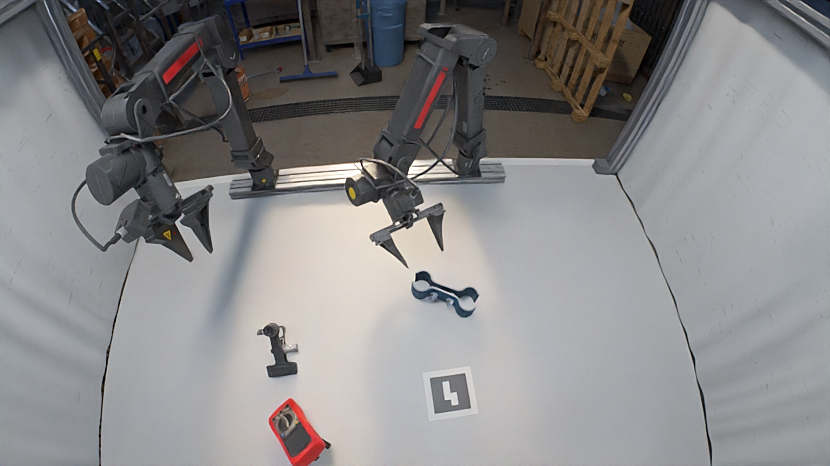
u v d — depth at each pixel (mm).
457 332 631
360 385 570
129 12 1849
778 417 265
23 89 279
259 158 690
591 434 504
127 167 311
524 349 609
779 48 242
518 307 660
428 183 836
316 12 3388
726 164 469
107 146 299
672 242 672
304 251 728
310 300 663
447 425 530
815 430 171
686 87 540
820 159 217
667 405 514
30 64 280
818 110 199
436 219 646
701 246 563
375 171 612
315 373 579
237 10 3148
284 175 825
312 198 815
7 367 238
